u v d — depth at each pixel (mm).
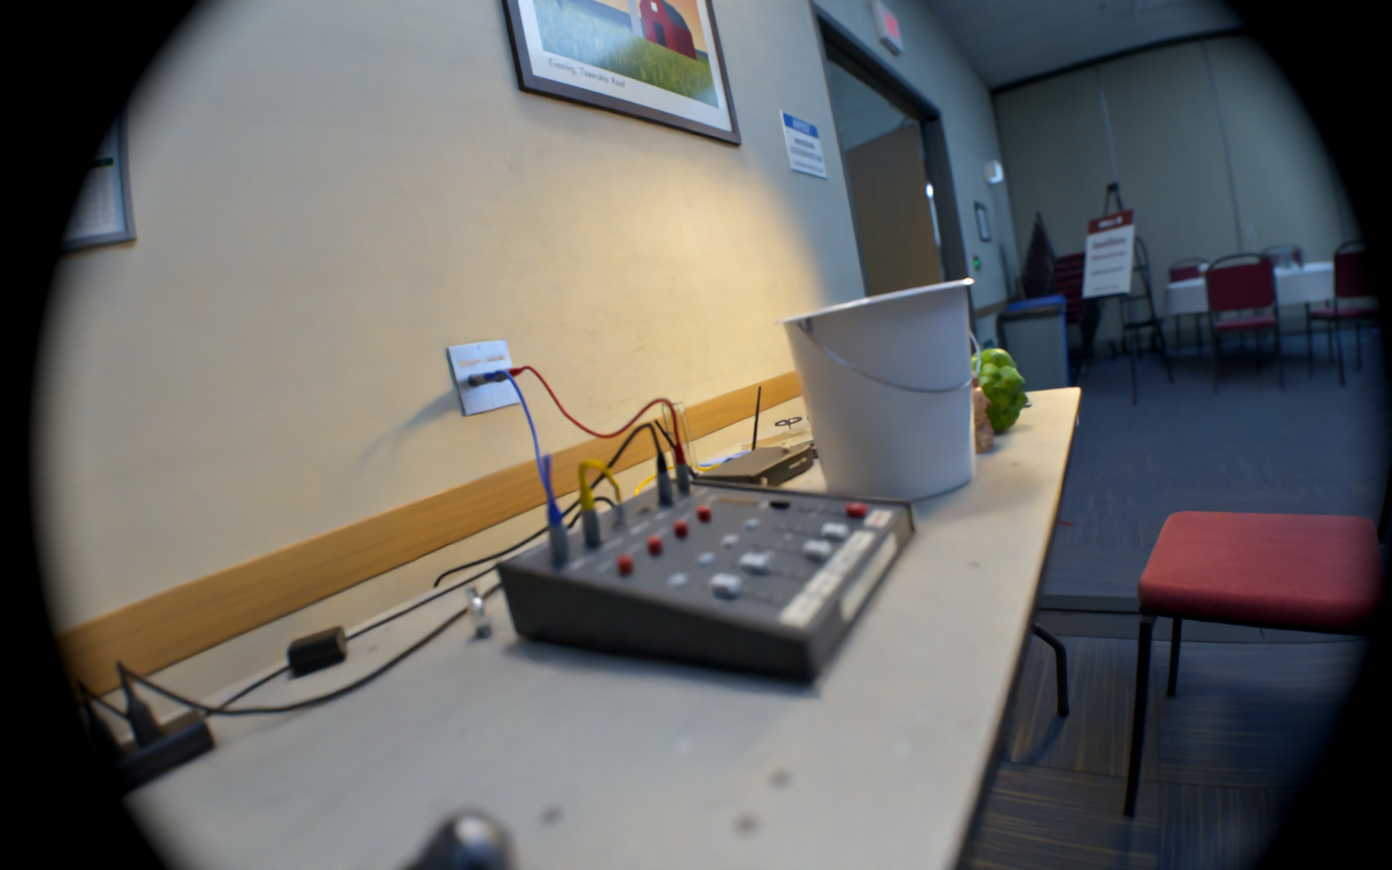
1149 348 6177
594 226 1232
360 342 832
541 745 417
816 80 2256
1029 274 5499
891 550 590
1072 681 1428
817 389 800
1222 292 3612
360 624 744
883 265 4544
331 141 801
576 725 434
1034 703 1388
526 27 1094
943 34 4541
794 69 2098
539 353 1097
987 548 583
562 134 1172
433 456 916
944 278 4294
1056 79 5943
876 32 2993
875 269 4599
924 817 286
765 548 574
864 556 538
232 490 686
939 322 728
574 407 1157
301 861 326
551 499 580
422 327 913
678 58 1501
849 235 2393
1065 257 5304
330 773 420
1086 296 4406
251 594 690
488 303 1014
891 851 271
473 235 996
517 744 423
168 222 631
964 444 783
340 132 811
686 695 445
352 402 819
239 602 677
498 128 1045
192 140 648
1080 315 5386
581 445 1159
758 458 1044
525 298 1079
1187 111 5341
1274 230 5185
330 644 622
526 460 1058
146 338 613
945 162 4078
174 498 632
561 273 1152
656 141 1418
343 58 812
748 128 1787
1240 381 3999
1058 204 6297
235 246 697
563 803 352
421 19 918
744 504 702
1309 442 2523
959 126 4581
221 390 682
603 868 296
